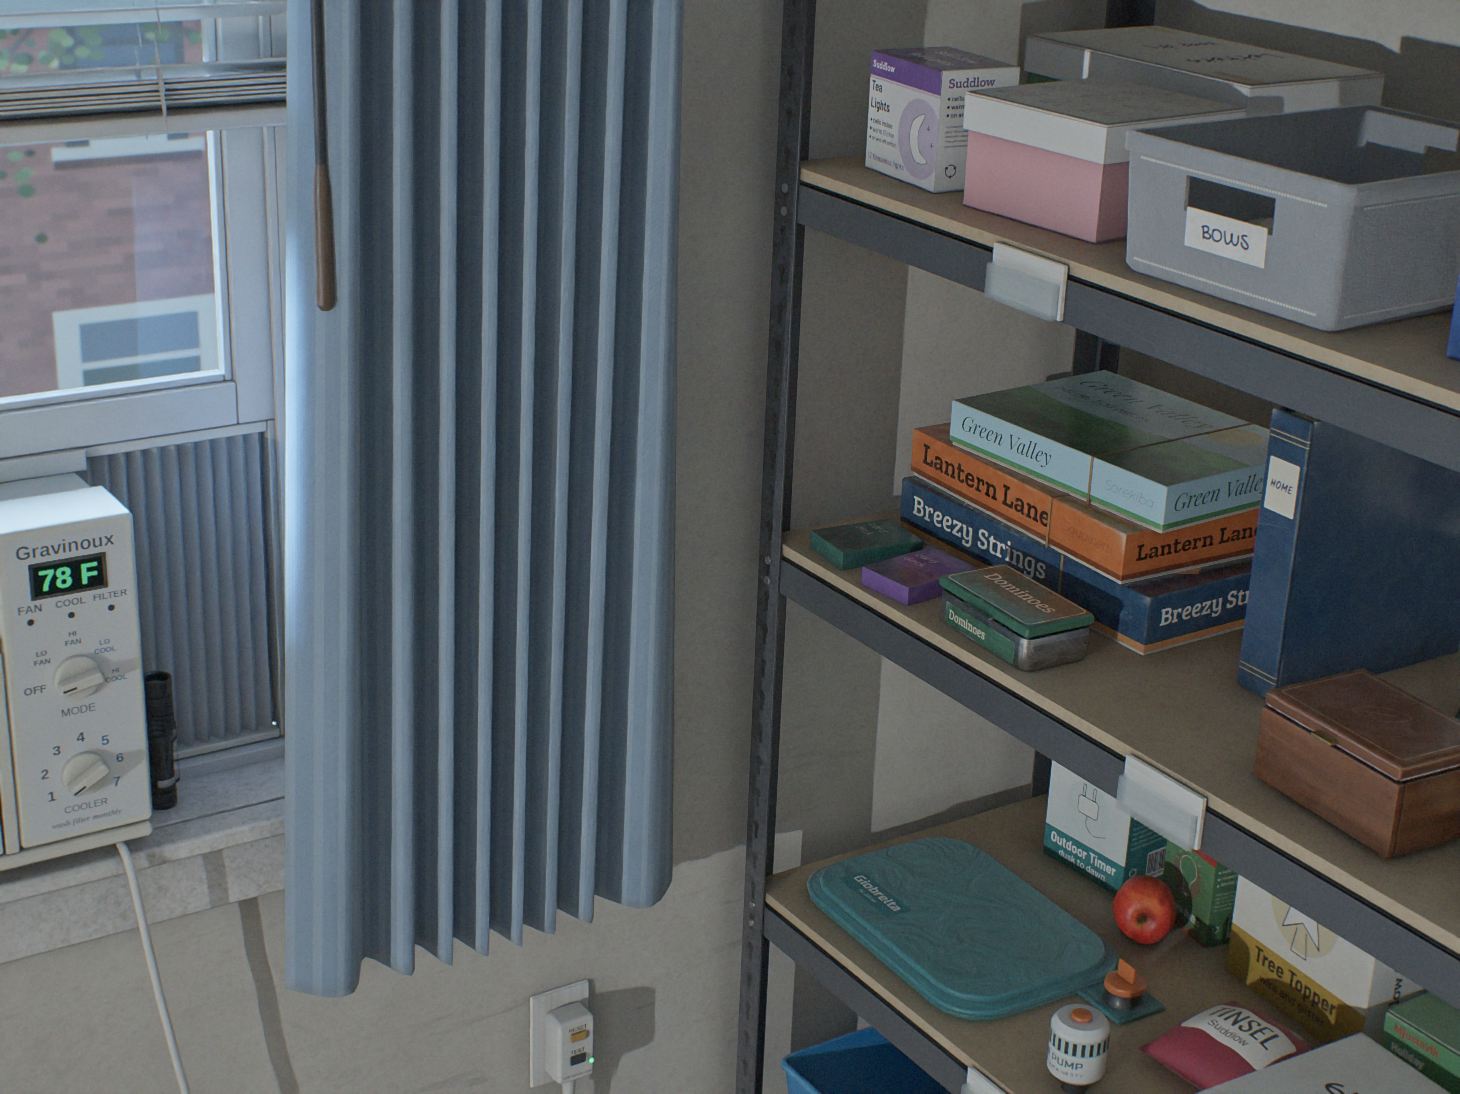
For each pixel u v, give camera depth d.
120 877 1.999
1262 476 2.033
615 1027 2.411
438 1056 2.289
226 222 1.961
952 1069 2.118
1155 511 1.975
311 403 1.840
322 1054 2.206
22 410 1.914
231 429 2.026
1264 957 2.196
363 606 1.972
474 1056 2.315
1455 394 1.478
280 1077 2.188
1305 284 1.606
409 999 2.243
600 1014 2.392
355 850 2.005
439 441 1.911
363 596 1.968
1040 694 1.909
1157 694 1.917
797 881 2.388
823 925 2.305
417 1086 2.286
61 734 1.887
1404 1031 1.992
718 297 2.166
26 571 1.821
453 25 1.761
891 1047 2.511
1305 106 1.952
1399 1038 1.998
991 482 2.134
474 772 2.062
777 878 2.392
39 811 1.899
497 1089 2.347
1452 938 1.562
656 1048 2.455
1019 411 2.146
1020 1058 2.095
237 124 1.856
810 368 2.257
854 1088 2.494
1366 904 1.623
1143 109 1.860
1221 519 2.031
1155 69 1.999
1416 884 1.625
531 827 2.138
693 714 2.324
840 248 2.228
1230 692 1.927
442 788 2.042
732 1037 2.514
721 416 2.216
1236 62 2.021
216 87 1.845
